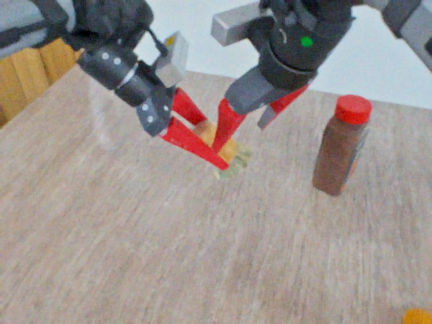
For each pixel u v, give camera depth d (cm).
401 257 68.9
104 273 65.6
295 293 63.3
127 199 78.4
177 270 66.2
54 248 69.2
